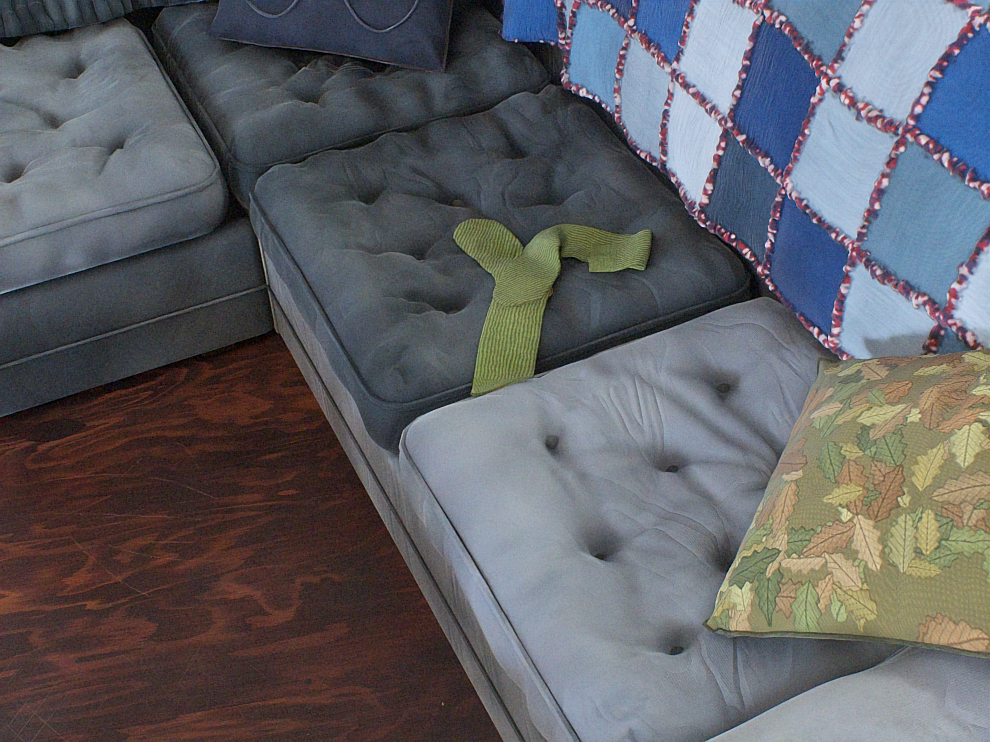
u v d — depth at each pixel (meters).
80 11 2.431
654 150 2.019
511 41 2.354
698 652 1.436
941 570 1.272
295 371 2.415
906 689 1.242
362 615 2.020
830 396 1.503
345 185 2.104
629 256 1.897
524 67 2.317
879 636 1.309
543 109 2.204
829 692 1.267
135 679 1.954
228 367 2.430
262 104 2.257
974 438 1.332
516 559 1.553
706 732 1.373
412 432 1.706
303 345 2.213
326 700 1.916
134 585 2.079
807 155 1.720
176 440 2.302
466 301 1.904
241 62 2.353
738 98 1.820
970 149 1.511
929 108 1.558
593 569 1.530
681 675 1.407
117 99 2.274
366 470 2.056
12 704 1.933
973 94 1.509
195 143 2.192
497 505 1.590
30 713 1.921
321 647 1.981
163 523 2.167
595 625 1.469
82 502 2.207
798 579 1.368
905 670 1.272
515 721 1.683
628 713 1.380
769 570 1.396
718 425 1.690
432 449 1.678
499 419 1.696
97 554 2.126
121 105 2.260
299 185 2.081
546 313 1.834
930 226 1.554
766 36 1.772
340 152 2.140
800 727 1.228
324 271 1.938
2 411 2.267
